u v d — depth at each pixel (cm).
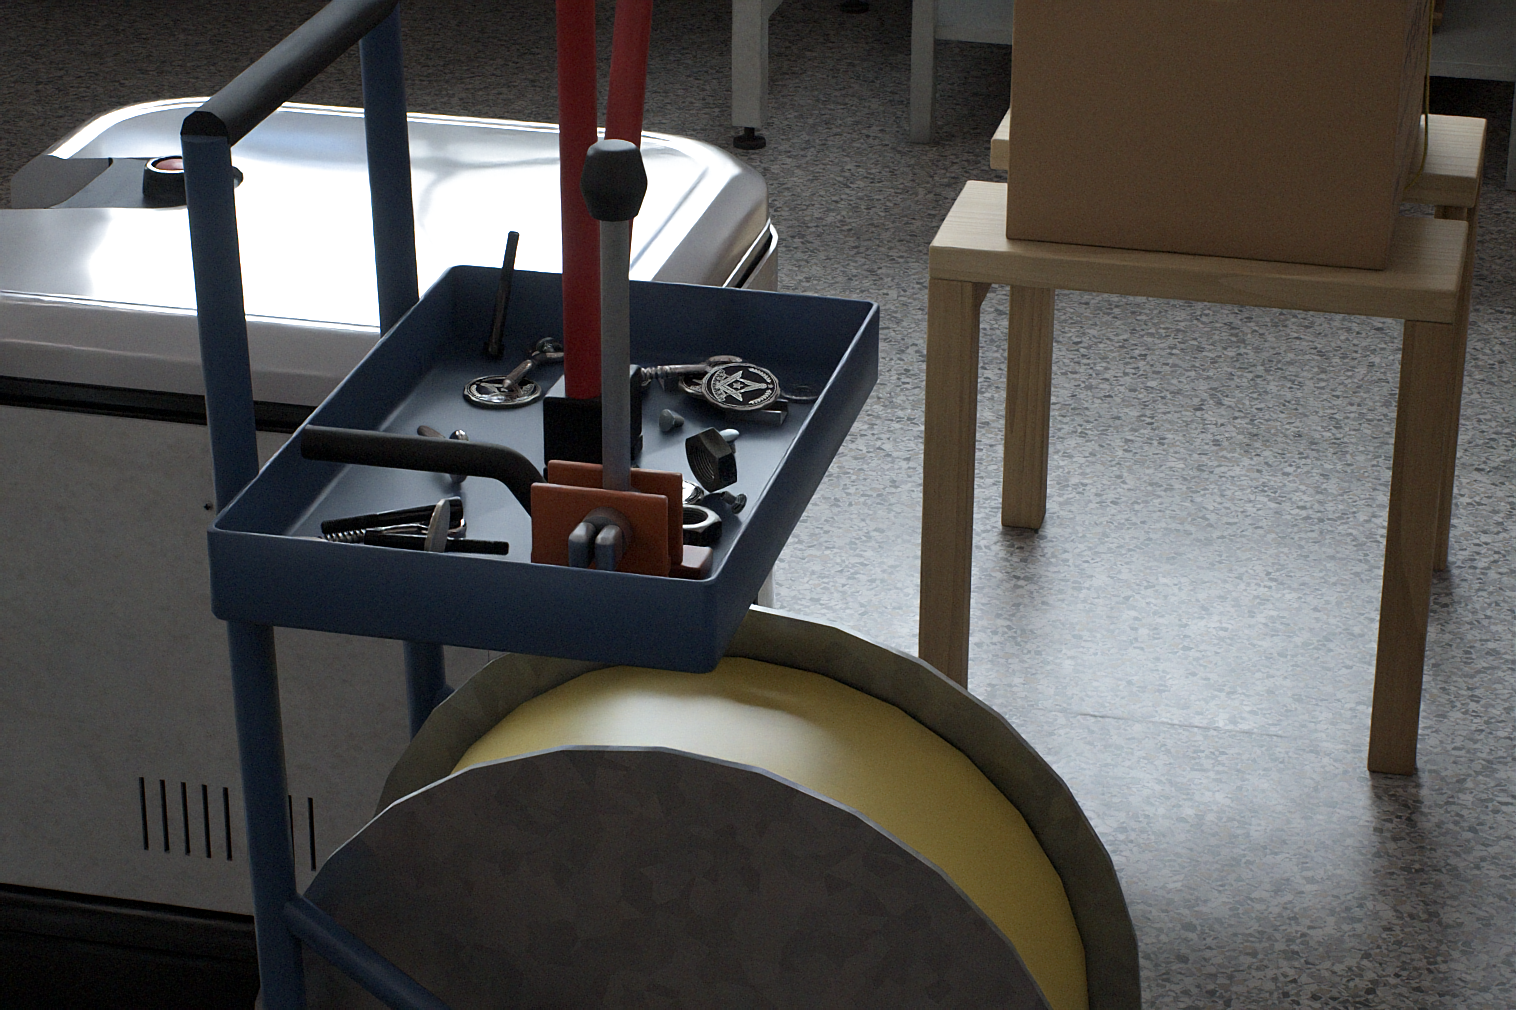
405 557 177.5
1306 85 297.9
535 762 192.8
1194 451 383.3
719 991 195.8
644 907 194.8
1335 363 406.8
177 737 260.0
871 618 345.3
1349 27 295.1
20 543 256.6
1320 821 309.4
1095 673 334.9
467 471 186.5
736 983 195.3
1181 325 417.3
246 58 510.7
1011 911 200.6
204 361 182.7
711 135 480.4
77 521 254.8
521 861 195.4
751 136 475.7
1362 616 346.6
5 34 520.6
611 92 197.5
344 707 255.7
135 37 519.8
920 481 375.4
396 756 256.3
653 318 213.1
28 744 263.2
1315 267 303.5
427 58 511.4
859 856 190.5
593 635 176.7
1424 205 456.6
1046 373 357.7
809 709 203.3
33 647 259.8
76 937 268.4
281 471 188.9
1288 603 349.1
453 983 199.6
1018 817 207.2
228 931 265.7
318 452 187.9
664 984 196.4
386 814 196.3
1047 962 202.8
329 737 257.0
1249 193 302.6
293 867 194.9
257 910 195.1
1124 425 389.7
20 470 254.2
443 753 215.4
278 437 248.4
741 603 180.6
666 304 212.6
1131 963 210.2
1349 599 350.0
